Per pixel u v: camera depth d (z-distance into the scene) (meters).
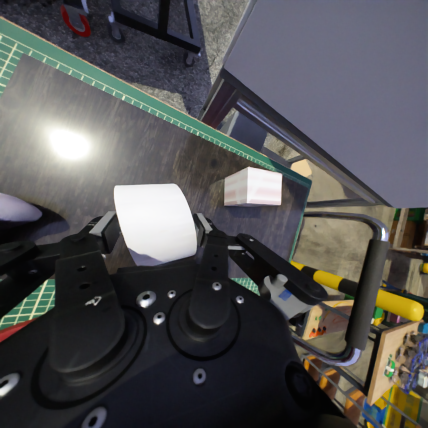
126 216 0.093
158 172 0.195
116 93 0.170
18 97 0.136
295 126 0.287
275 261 0.075
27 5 0.647
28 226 0.144
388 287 2.805
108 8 0.771
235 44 0.182
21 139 0.139
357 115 0.238
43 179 0.147
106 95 0.165
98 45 0.762
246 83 0.226
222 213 0.243
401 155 0.303
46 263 0.060
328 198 1.841
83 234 0.070
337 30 0.153
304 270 0.992
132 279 0.051
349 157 0.342
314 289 0.059
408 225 2.786
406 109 0.214
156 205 0.103
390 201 0.527
